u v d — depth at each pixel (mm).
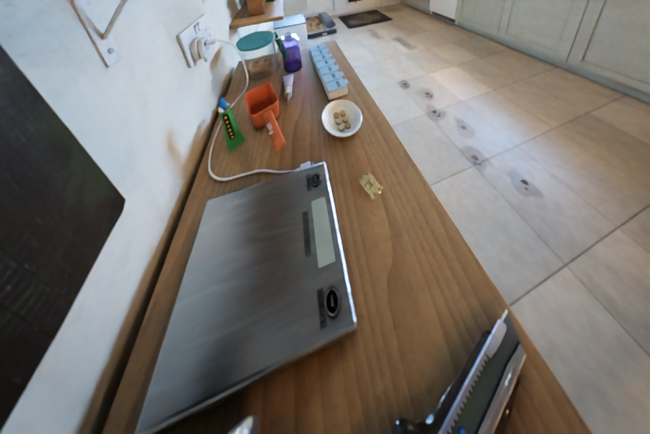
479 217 789
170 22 361
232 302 195
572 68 1499
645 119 1101
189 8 440
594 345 529
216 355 169
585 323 560
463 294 195
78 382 158
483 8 2049
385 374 163
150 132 273
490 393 149
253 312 188
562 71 1523
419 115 1271
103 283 187
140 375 172
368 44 2234
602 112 1167
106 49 227
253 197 277
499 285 633
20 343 88
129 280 211
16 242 91
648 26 1122
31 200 99
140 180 245
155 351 182
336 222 244
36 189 103
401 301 195
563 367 507
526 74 1530
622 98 1244
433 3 2726
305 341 171
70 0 200
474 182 901
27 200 98
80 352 163
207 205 274
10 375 85
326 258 216
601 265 651
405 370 163
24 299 90
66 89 184
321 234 234
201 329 182
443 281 204
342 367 167
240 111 455
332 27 2621
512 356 161
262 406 156
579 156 960
